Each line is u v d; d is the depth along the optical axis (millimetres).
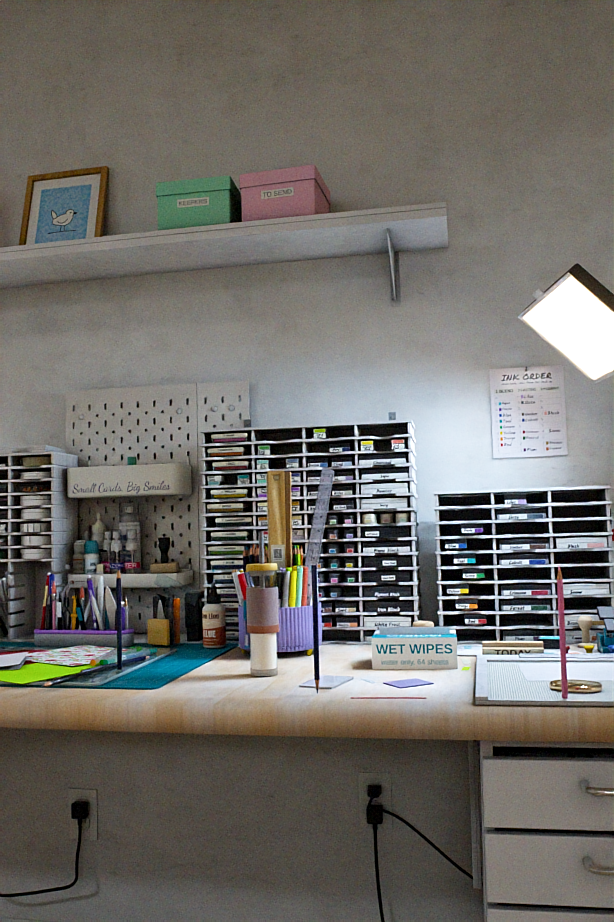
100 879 1836
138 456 1895
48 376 1956
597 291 1330
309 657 1458
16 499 1804
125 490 1765
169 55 1959
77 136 1991
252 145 1899
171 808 1816
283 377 1841
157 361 1904
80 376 1939
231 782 1794
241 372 1861
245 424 1823
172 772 1822
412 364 1786
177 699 1122
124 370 1918
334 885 1733
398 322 1799
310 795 1758
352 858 1730
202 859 1794
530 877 1004
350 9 1877
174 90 1949
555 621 1533
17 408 1966
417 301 1795
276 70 1902
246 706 1072
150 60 1968
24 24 2046
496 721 1009
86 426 1900
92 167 1976
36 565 1871
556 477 1709
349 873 1729
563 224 1745
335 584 1628
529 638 1541
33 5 2046
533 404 1726
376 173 1835
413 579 1591
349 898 1725
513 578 1607
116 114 1975
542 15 1788
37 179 1986
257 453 1698
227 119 1916
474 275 1774
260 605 1277
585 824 996
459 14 1826
